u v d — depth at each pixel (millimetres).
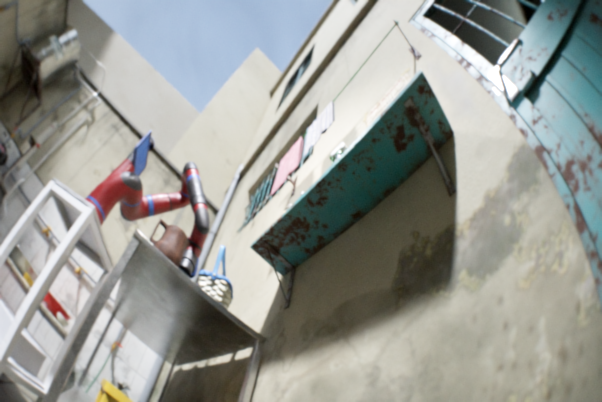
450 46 719
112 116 3062
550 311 136
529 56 311
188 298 888
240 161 4639
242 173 3757
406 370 383
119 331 2012
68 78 2815
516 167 310
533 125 282
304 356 694
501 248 295
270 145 3081
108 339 1938
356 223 827
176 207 1524
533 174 257
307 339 729
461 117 544
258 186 2797
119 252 2402
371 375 455
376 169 704
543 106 260
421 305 436
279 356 799
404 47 1084
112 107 3120
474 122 485
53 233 1964
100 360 1796
